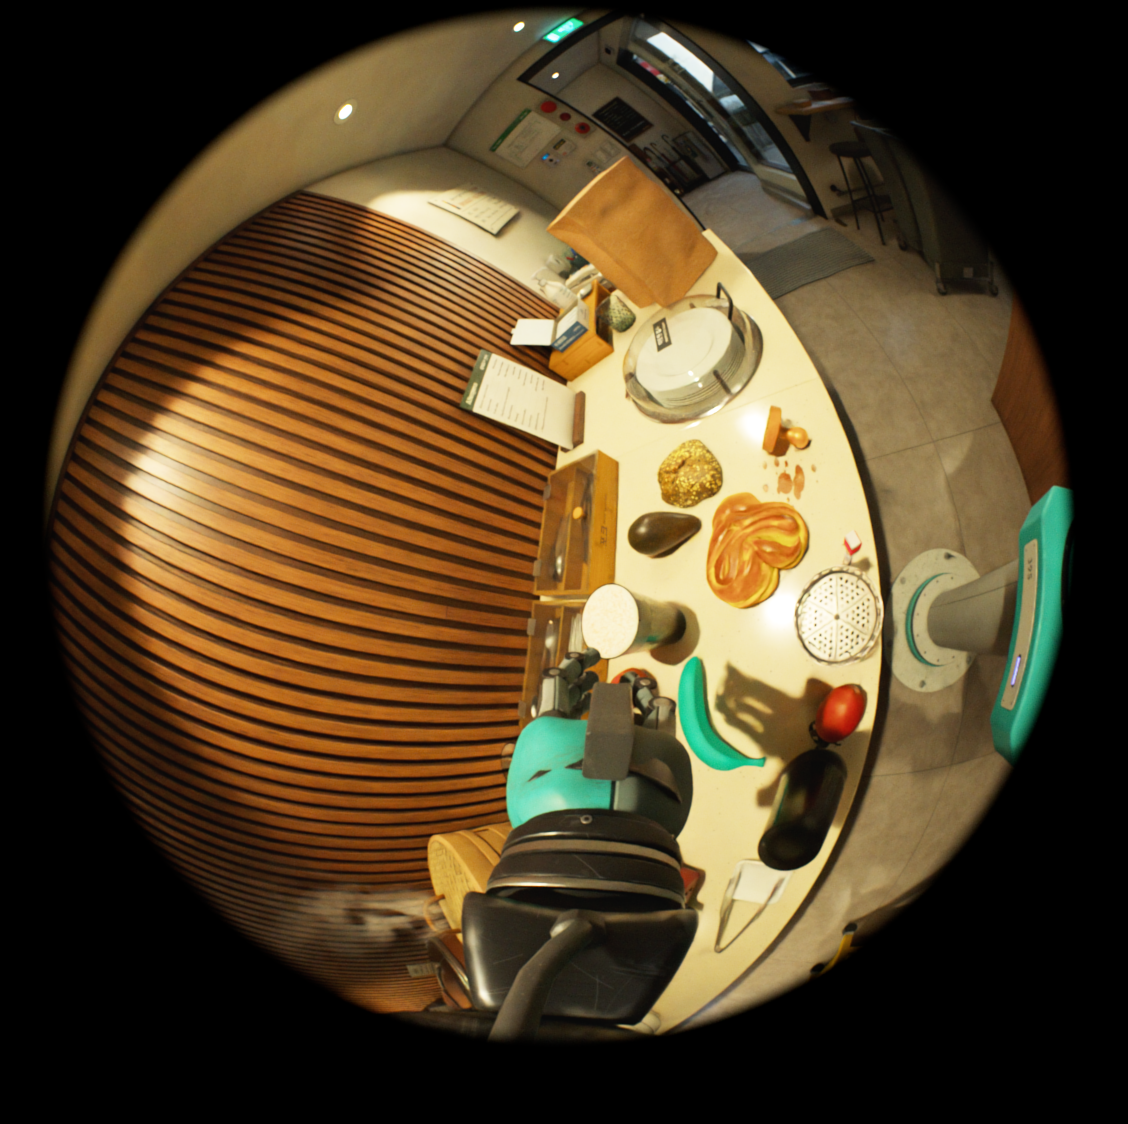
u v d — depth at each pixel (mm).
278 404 362
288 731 285
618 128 1348
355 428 469
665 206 391
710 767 257
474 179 826
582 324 679
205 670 201
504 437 700
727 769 240
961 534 332
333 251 417
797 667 248
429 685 491
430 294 612
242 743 206
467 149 779
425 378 582
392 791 360
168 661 147
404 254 561
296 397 398
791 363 331
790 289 1022
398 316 546
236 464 311
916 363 471
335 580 422
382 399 511
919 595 411
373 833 293
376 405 514
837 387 838
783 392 341
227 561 285
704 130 937
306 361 410
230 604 269
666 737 96
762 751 236
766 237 1149
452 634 532
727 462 404
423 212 611
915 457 528
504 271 811
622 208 392
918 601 407
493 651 596
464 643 545
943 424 397
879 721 433
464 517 607
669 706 141
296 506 381
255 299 289
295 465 395
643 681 175
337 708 355
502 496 686
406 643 480
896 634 483
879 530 646
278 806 195
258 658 287
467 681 528
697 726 290
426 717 456
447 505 577
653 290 541
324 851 203
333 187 351
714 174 1614
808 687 227
